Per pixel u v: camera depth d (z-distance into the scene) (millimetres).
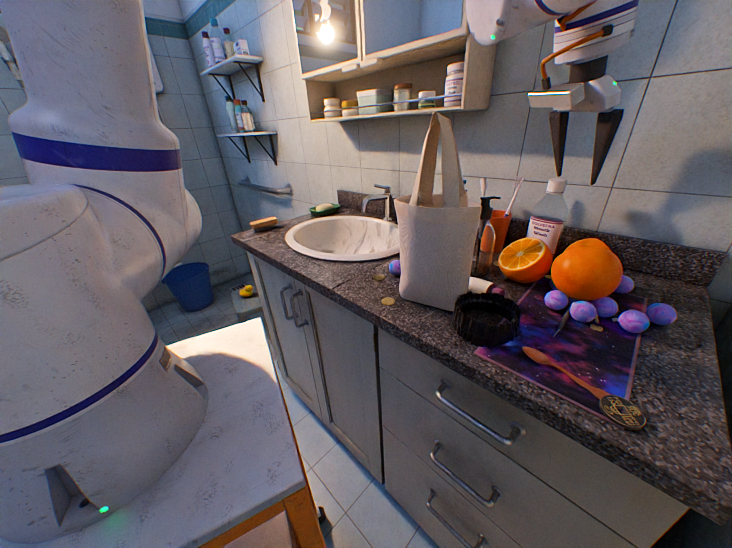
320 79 960
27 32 267
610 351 407
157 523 256
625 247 611
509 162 728
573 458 378
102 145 305
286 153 1454
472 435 507
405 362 572
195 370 380
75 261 225
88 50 284
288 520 668
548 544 471
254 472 290
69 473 243
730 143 476
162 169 359
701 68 470
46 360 216
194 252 2158
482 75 649
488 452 494
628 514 351
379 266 697
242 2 1259
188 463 301
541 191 701
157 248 341
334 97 1062
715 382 355
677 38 476
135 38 313
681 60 481
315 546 348
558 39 437
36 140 289
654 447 290
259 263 997
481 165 781
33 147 292
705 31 454
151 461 281
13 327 198
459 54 714
